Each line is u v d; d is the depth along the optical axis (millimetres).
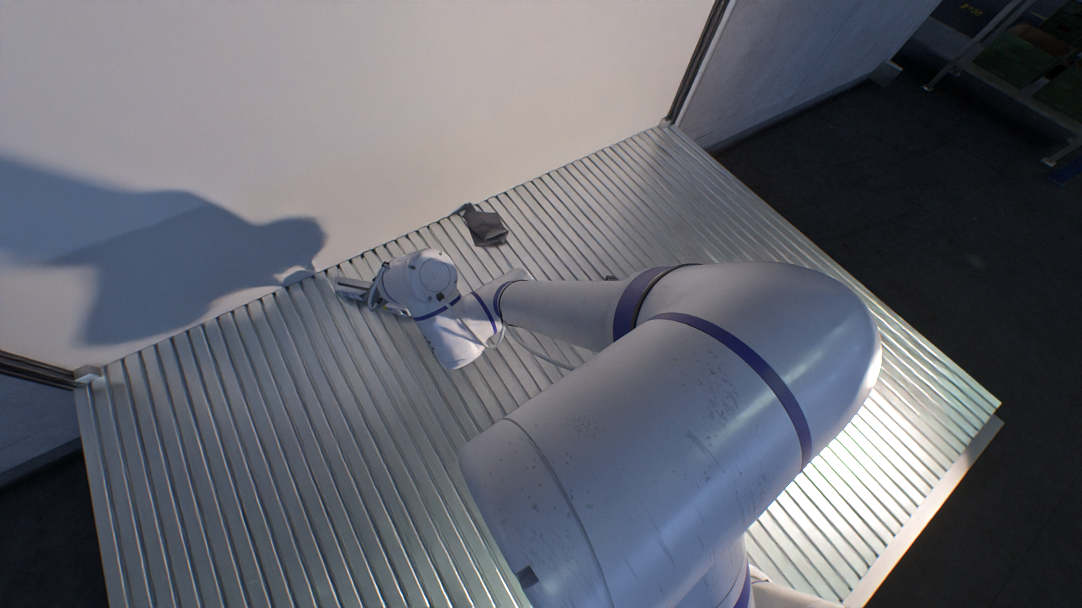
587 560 137
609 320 329
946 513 1573
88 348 788
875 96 2977
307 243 899
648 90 1191
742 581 195
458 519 756
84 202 595
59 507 1354
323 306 947
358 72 675
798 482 837
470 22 719
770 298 201
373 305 808
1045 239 2375
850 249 2212
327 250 950
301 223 847
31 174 536
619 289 333
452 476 792
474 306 706
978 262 2241
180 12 497
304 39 594
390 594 692
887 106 2926
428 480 784
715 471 157
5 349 696
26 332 694
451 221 1114
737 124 2327
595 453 155
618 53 997
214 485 758
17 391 1085
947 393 966
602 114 1153
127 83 520
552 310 465
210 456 774
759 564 759
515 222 1133
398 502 761
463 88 818
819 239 2230
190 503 734
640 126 1321
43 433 1250
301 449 797
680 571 150
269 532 724
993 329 2025
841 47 2294
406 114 789
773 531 788
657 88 1209
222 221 742
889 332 1038
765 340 184
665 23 1010
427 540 735
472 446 181
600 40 929
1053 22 3166
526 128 1016
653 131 1367
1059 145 2858
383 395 857
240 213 750
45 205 571
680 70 1205
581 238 1116
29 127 500
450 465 800
